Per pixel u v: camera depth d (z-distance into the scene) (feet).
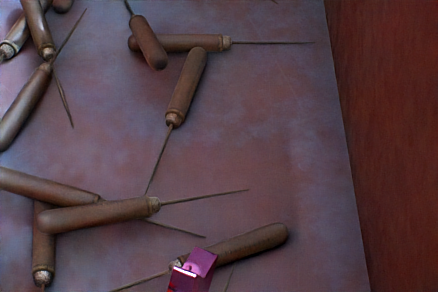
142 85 3.177
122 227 2.752
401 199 2.213
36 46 3.190
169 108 3.013
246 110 3.102
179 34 3.261
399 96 2.227
